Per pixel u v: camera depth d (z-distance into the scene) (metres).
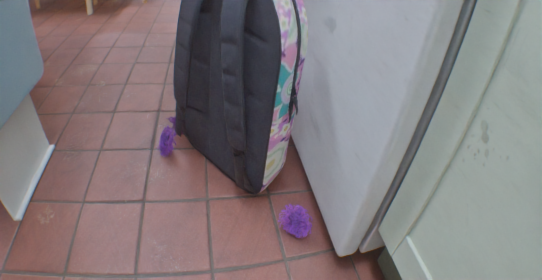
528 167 0.202
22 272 0.327
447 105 0.306
